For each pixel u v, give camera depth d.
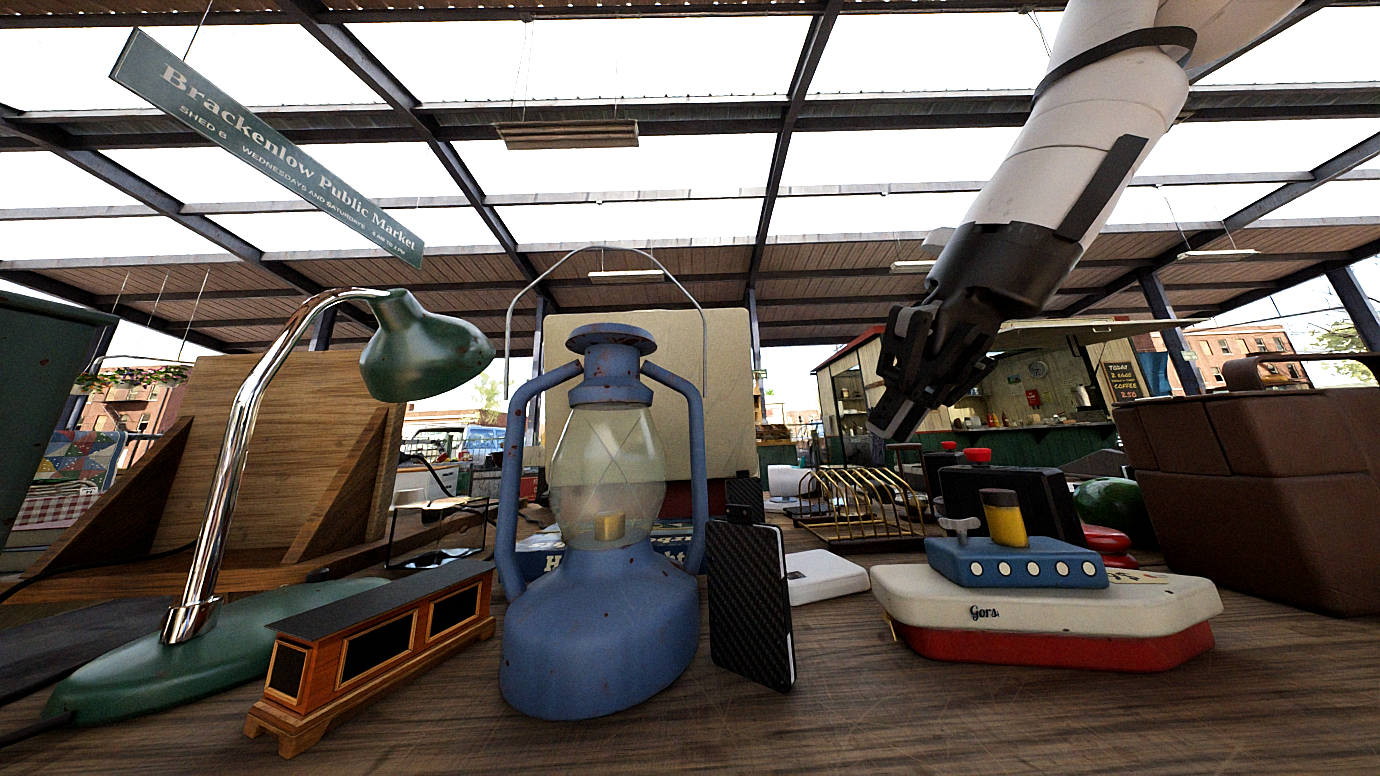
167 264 6.407
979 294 0.221
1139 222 6.880
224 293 7.402
